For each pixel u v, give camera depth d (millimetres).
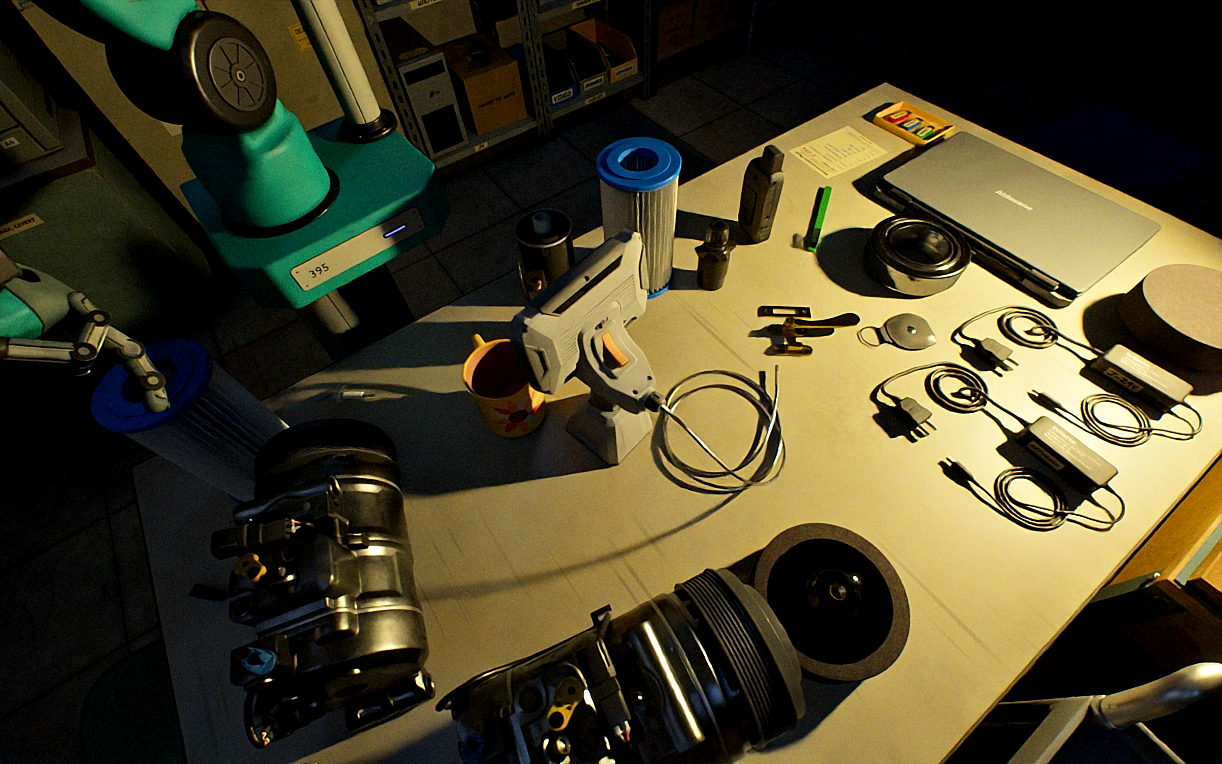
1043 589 546
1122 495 596
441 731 503
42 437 1551
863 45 2703
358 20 1636
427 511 628
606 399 545
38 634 1290
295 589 388
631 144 674
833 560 530
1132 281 769
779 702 381
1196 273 688
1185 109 2256
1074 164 1595
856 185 922
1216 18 2349
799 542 544
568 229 715
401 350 767
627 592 566
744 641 386
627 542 596
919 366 701
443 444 677
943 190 856
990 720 563
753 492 621
